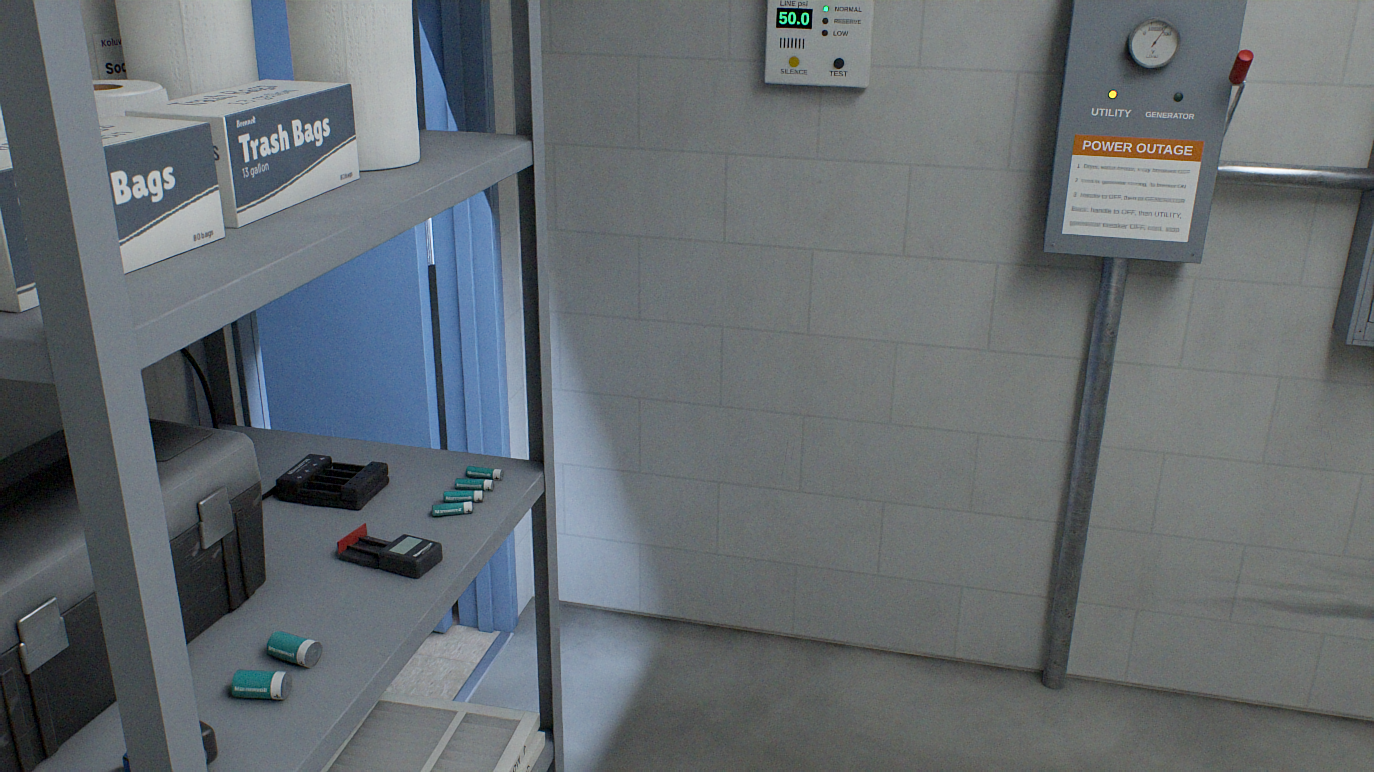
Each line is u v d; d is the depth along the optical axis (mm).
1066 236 2433
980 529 2843
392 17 1217
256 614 1266
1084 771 2589
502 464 1616
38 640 1007
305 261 971
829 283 2715
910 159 2574
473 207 2659
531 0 1382
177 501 1161
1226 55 2246
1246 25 2332
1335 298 2472
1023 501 2792
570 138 2737
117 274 753
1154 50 2257
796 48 2504
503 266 2787
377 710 1756
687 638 3043
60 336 745
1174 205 2362
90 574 1063
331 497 1486
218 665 1180
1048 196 2502
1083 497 2675
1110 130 2341
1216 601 2767
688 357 2862
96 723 1094
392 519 1466
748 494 2956
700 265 2773
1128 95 2311
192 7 1158
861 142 2586
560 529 3122
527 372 1586
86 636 1069
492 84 2591
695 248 2761
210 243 976
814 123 2595
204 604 1224
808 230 2683
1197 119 2297
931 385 2744
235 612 1269
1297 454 2604
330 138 1151
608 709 2768
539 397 1595
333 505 1489
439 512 1469
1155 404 2638
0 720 989
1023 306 2630
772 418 2867
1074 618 2810
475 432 2851
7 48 681
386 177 1225
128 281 875
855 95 2554
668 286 2810
